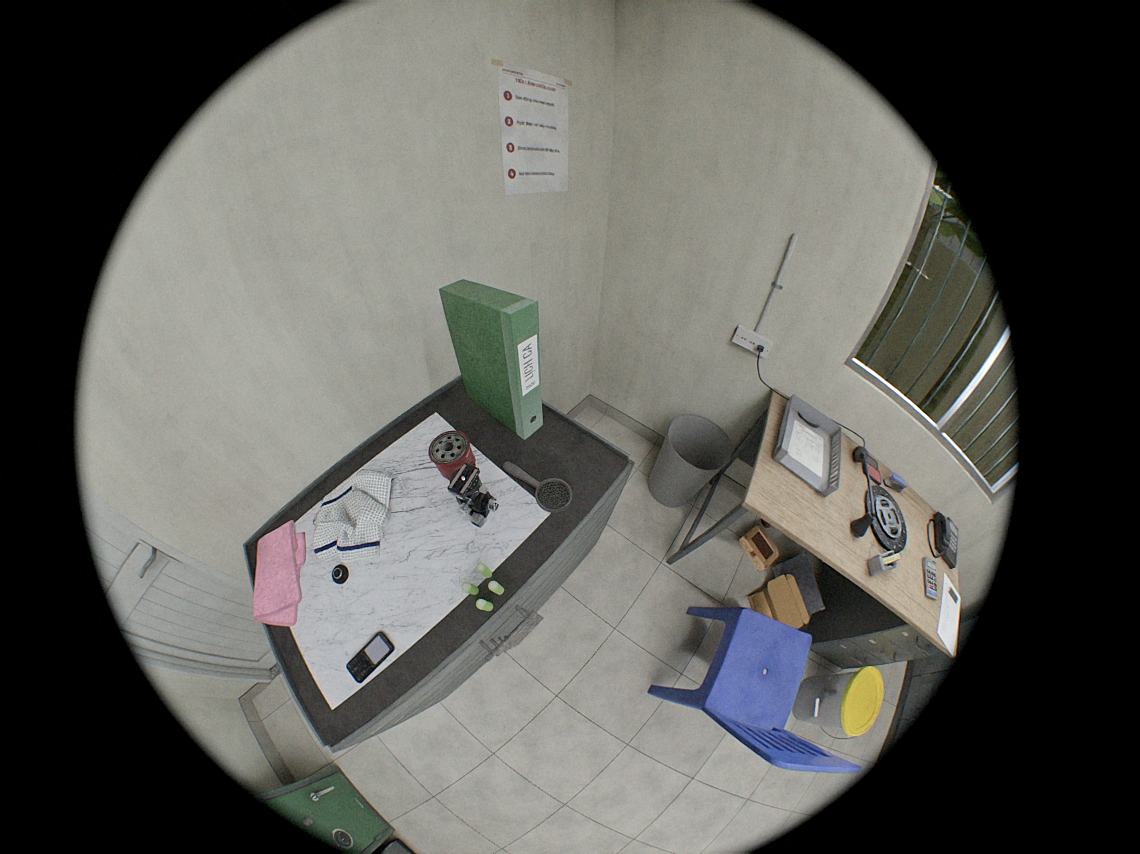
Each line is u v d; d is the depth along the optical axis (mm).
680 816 337
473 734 694
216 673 358
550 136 582
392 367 691
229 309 290
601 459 683
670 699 653
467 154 478
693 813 333
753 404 1069
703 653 890
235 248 244
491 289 538
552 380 1400
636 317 1263
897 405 537
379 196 411
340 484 629
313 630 377
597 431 1772
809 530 547
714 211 715
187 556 307
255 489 477
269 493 517
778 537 1212
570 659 937
